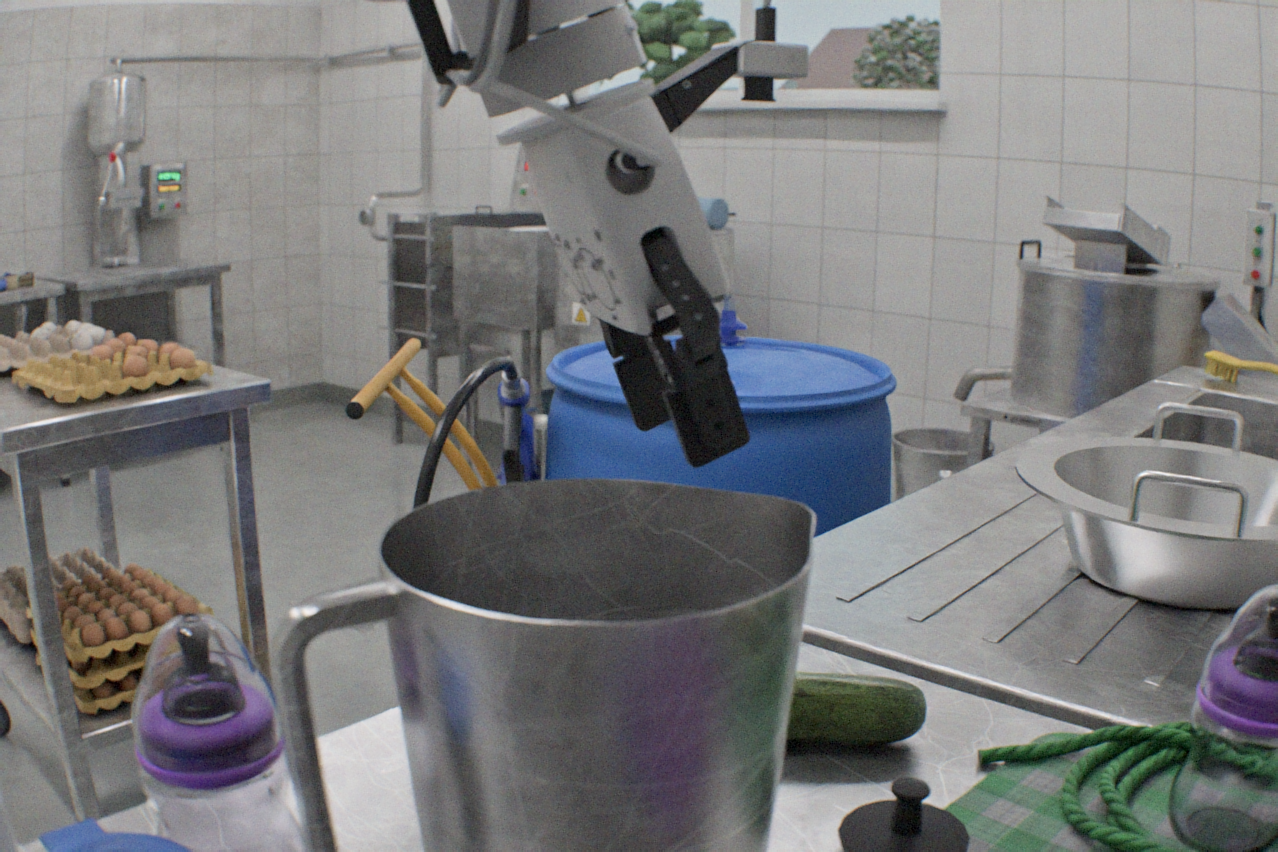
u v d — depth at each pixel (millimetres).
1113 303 2357
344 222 5262
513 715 333
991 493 1100
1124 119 2860
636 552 469
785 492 1435
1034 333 2527
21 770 2017
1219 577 772
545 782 338
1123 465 976
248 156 5019
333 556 3410
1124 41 2806
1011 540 959
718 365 499
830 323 3619
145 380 1693
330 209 5324
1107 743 601
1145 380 2375
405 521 413
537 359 3872
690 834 353
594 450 1487
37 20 3985
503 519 456
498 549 456
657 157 428
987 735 620
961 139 3200
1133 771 551
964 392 2881
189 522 3674
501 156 4474
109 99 4126
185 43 4617
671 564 465
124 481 4124
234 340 5157
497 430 4766
